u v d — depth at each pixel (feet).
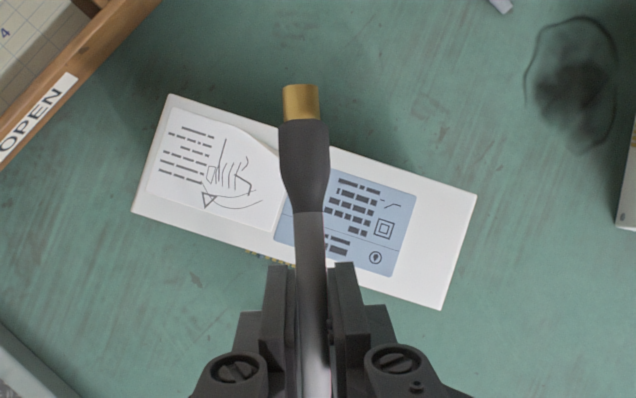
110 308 1.052
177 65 1.060
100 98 1.052
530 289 1.093
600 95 1.099
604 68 1.102
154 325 1.056
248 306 1.065
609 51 1.102
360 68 1.077
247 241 0.765
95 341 1.050
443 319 1.084
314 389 0.474
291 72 1.071
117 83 1.054
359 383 0.337
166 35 1.059
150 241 1.056
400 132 1.081
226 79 1.064
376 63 1.079
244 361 0.343
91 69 1.033
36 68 1.025
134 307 1.054
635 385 1.103
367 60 1.078
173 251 1.058
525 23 1.094
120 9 0.954
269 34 1.069
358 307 0.379
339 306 0.391
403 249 0.775
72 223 1.049
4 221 1.042
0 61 1.022
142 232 1.055
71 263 1.049
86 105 1.051
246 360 0.342
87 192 1.051
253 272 1.066
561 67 1.095
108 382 1.051
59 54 0.938
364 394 0.327
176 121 0.760
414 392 0.296
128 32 1.042
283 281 0.426
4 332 1.019
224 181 0.763
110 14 0.942
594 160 1.100
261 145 0.766
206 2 1.063
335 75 1.075
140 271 1.055
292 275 0.447
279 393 0.332
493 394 1.088
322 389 0.477
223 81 1.064
